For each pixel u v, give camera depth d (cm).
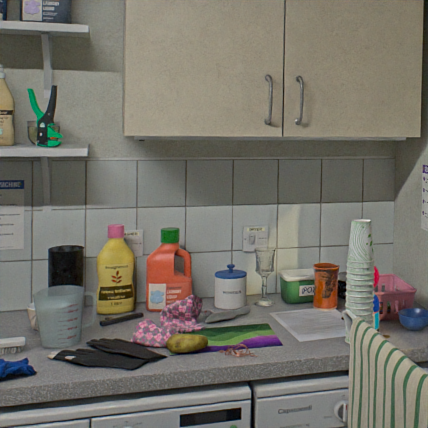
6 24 206.3
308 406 192.5
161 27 211.7
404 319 218.0
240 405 186.4
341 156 263.5
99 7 235.0
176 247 233.8
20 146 216.9
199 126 216.4
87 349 194.8
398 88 237.0
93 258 237.1
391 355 115.7
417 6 238.1
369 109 234.0
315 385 193.1
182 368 185.0
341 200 264.4
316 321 226.1
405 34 237.0
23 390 171.1
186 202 246.2
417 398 105.7
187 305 215.5
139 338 199.7
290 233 258.6
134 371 182.2
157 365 186.6
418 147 250.9
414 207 253.7
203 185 247.8
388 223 270.8
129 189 239.9
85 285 236.7
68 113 233.2
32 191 230.4
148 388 180.6
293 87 225.4
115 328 215.2
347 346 204.2
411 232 256.0
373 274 208.1
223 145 249.9
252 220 253.9
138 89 210.3
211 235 249.4
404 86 237.7
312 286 246.5
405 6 236.7
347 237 265.7
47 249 232.4
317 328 219.3
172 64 213.2
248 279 254.2
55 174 232.3
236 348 195.7
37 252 231.4
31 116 229.6
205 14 215.7
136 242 240.2
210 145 248.4
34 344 200.0
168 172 243.8
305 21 225.8
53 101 215.3
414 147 254.2
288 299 244.6
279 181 256.5
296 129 226.3
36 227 231.0
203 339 196.1
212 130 217.7
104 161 237.0
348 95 231.4
